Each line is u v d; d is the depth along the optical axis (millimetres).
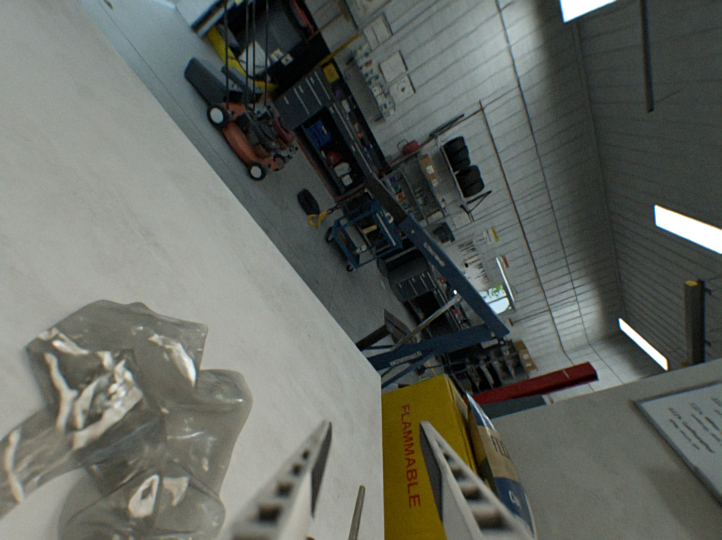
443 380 1198
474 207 5244
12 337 306
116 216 464
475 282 6452
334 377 834
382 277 5747
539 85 4537
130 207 493
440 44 4336
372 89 4556
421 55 4416
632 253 5413
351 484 695
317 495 104
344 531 608
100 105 528
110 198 468
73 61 517
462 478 96
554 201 5467
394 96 4693
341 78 4622
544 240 5884
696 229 3296
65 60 504
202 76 2487
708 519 875
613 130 4426
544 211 5576
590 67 4276
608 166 4920
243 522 73
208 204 673
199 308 528
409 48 4378
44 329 330
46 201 387
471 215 5667
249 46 3366
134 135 567
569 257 6057
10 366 296
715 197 3381
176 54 2559
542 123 4805
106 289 405
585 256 6027
